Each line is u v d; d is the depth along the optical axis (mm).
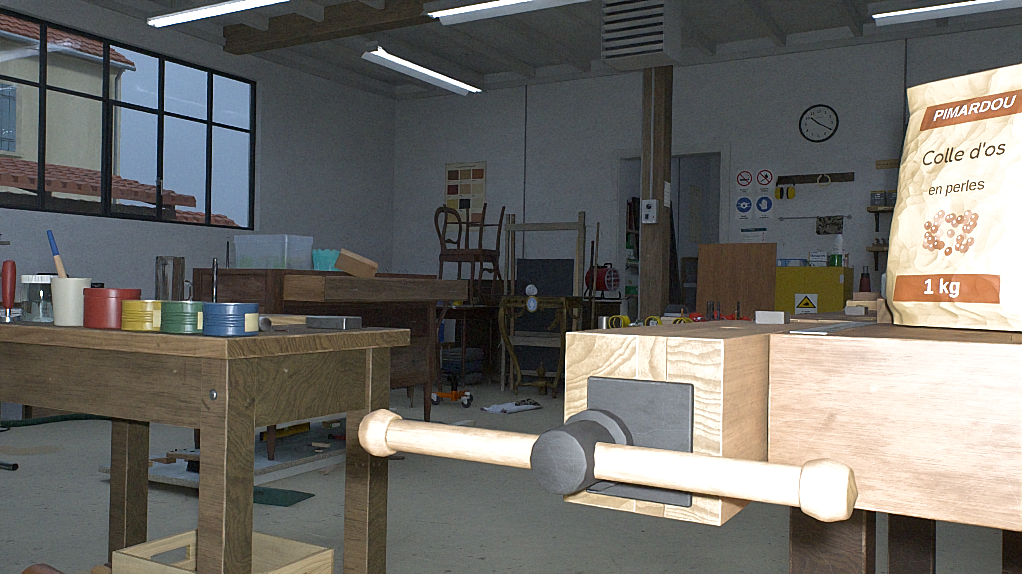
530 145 8221
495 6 5536
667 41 4839
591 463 529
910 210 803
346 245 8424
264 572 1649
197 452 4188
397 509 3446
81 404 1673
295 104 7807
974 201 746
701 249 5342
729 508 567
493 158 8430
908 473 587
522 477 4070
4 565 2710
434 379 5105
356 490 1792
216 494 1463
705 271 5319
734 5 6339
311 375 1644
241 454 1483
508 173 8341
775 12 6484
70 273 5982
